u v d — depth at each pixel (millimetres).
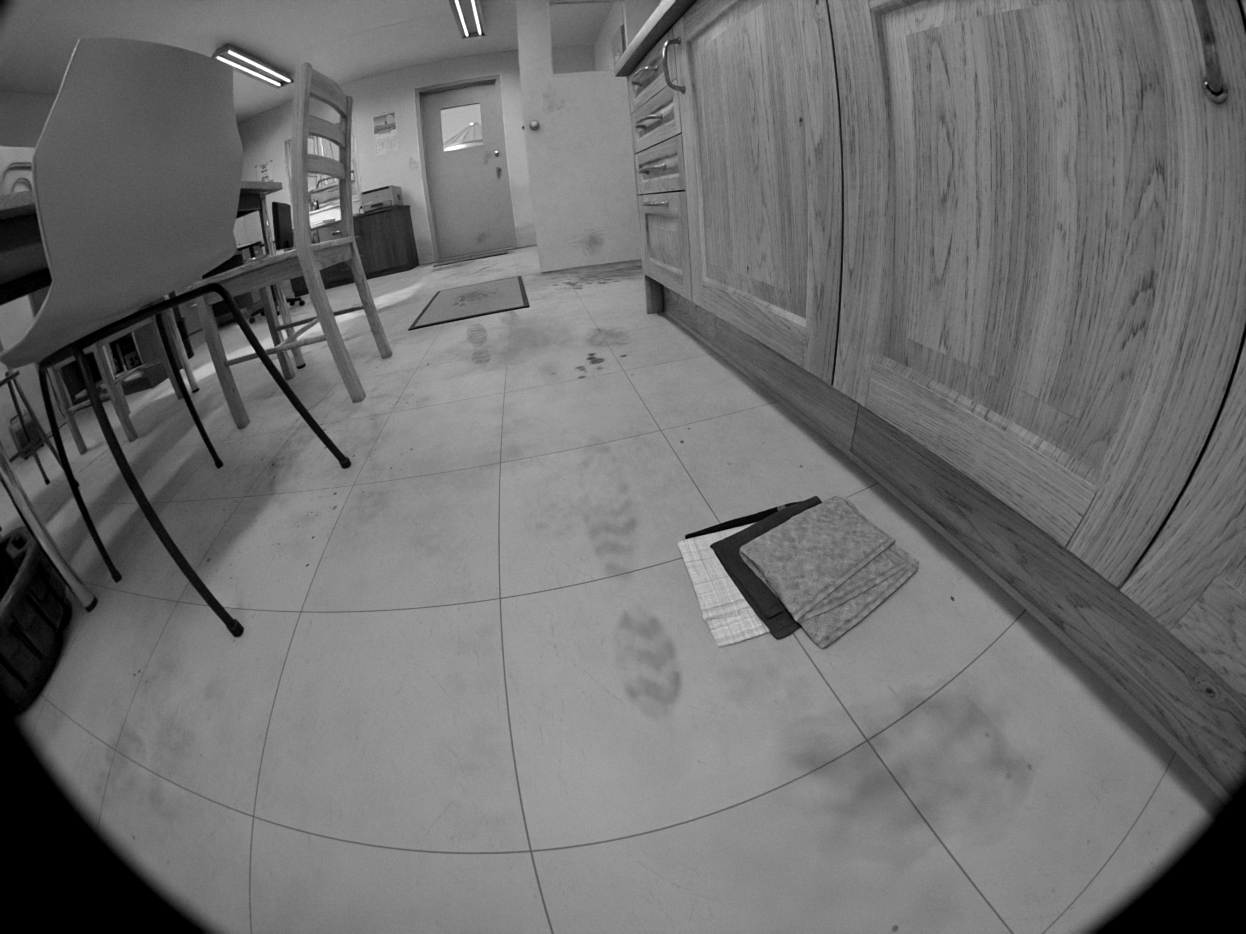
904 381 419
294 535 481
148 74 167
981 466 318
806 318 593
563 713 287
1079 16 118
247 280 744
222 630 273
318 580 407
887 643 315
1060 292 221
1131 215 145
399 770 198
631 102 1204
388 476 654
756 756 233
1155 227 129
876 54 332
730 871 131
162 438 730
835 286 513
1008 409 290
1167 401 132
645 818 185
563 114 2253
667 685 315
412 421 852
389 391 1018
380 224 3642
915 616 335
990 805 110
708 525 529
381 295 2621
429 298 2240
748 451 682
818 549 432
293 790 130
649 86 1020
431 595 417
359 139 3580
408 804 166
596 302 1732
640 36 885
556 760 238
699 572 440
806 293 592
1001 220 263
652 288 1472
